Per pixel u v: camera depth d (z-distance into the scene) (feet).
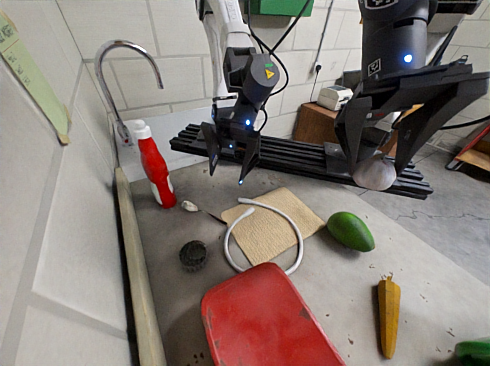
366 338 0.959
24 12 1.058
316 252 1.311
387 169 0.770
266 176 1.937
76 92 1.583
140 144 1.205
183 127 3.744
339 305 1.068
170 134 3.690
